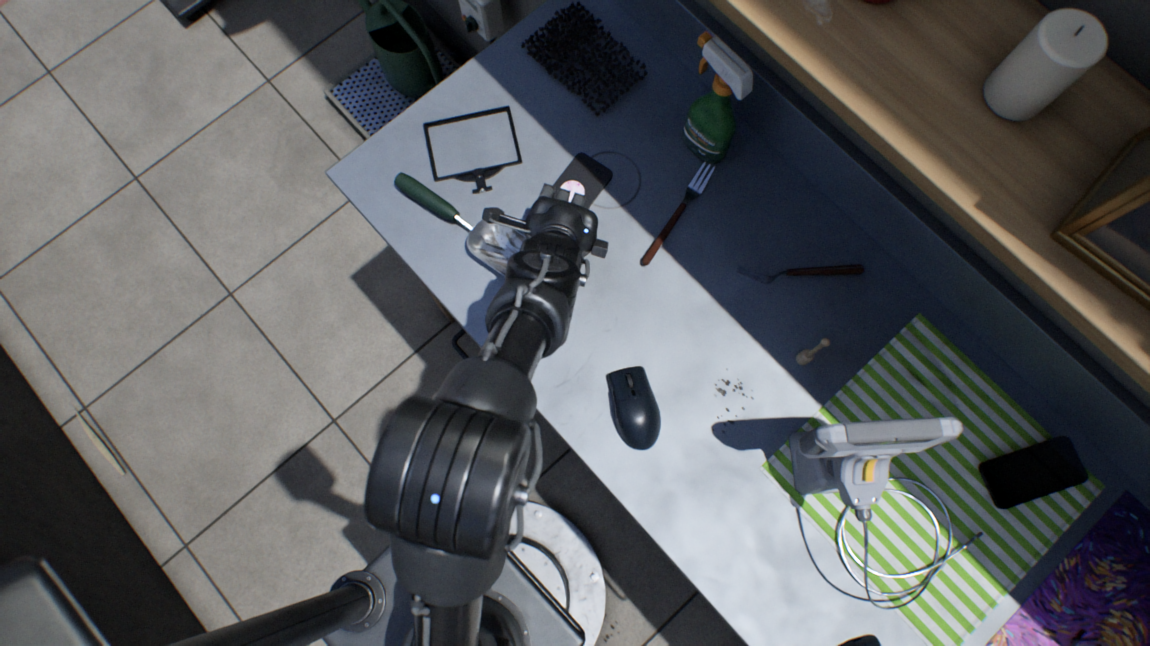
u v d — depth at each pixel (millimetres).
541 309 693
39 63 2218
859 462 843
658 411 1026
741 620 976
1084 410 993
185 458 1913
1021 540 997
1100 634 966
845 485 860
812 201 1127
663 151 1151
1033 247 608
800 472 998
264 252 2057
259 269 2044
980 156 629
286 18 2249
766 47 675
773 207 1125
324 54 2216
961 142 633
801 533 1003
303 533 1862
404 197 1136
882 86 647
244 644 657
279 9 2258
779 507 1012
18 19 2258
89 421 1941
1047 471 1004
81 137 2153
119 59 2219
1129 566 987
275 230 2073
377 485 490
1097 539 996
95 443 1919
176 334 1998
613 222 1122
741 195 1131
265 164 2125
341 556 1847
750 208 1125
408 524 498
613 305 1088
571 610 1763
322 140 2144
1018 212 616
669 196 1132
